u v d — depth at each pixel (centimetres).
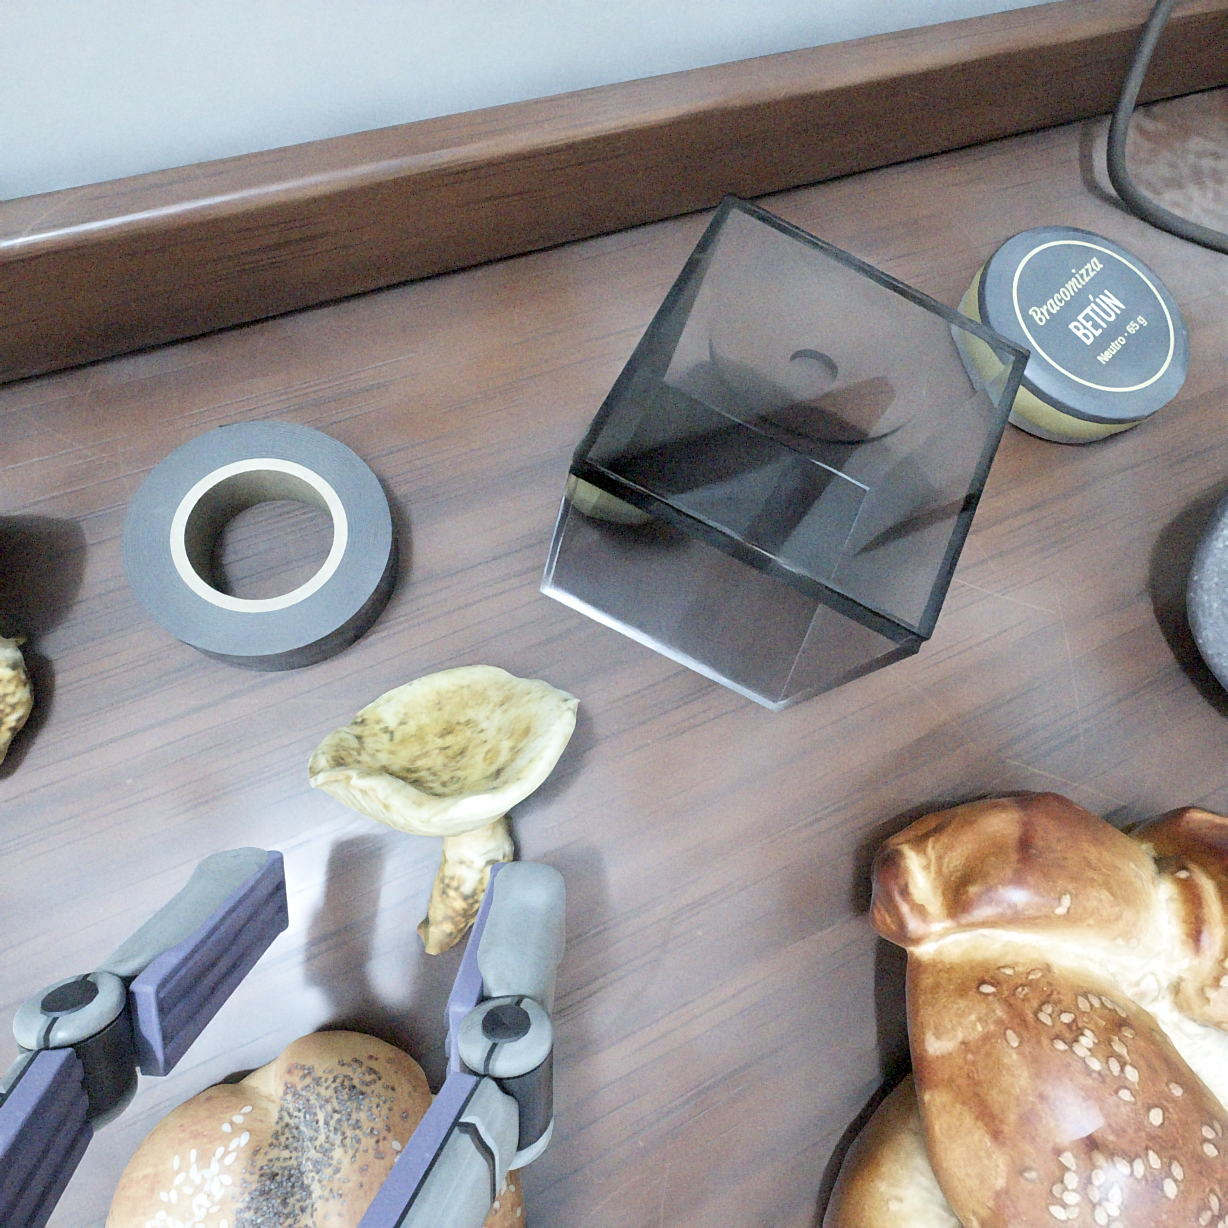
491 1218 15.7
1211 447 27.4
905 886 17.4
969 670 23.3
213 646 18.0
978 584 24.2
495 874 13.3
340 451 19.9
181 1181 14.5
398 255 22.3
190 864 18.4
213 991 11.8
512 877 12.9
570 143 21.1
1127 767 23.2
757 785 21.2
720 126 22.9
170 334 21.5
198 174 18.5
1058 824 17.6
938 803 21.9
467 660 20.8
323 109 20.2
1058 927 16.1
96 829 18.3
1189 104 32.5
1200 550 22.3
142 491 18.8
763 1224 18.3
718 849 20.6
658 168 23.4
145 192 18.2
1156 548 25.7
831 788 21.5
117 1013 10.1
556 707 17.2
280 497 21.1
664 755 21.0
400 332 23.3
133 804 18.5
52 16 15.9
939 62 24.3
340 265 21.8
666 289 25.3
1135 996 16.7
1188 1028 16.6
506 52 20.9
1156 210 29.4
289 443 19.7
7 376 20.4
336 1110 15.3
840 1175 17.7
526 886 12.7
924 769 22.1
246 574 20.5
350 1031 17.1
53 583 19.6
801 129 24.5
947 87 25.5
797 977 20.0
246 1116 15.3
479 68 21.0
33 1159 8.5
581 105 21.1
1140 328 25.2
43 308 19.0
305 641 18.4
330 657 20.2
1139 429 27.0
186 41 17.4
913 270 27.3
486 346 23.6
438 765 17.7
